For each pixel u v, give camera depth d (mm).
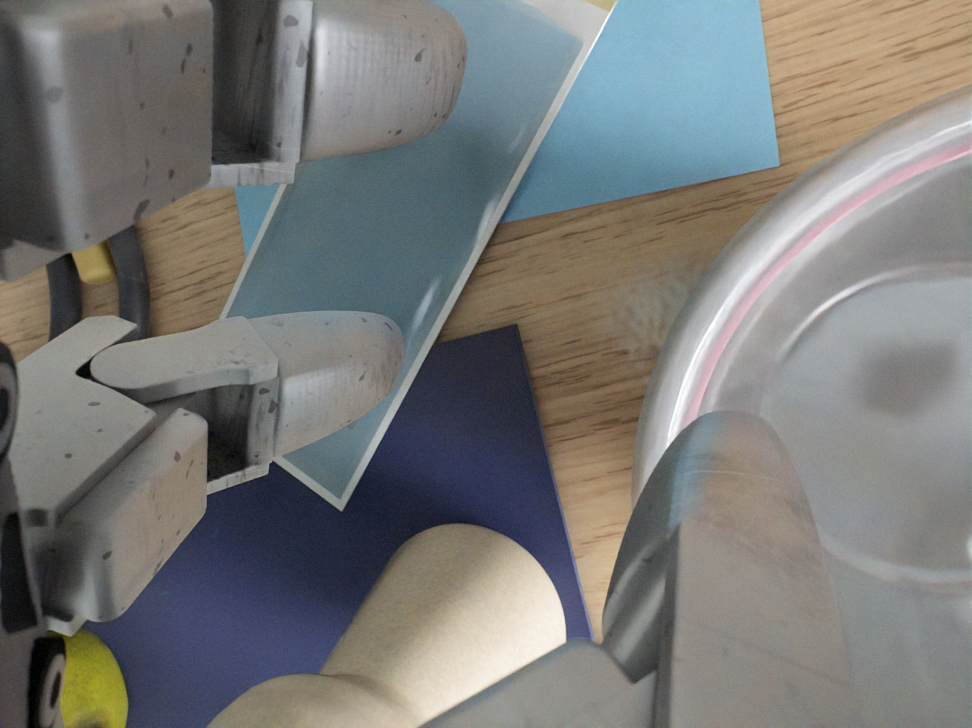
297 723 148
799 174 225
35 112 54
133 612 325
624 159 241
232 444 124
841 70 219
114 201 64
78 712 280
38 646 57
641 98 238
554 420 258
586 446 255
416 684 180
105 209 63
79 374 101
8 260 62
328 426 128
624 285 246
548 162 250
